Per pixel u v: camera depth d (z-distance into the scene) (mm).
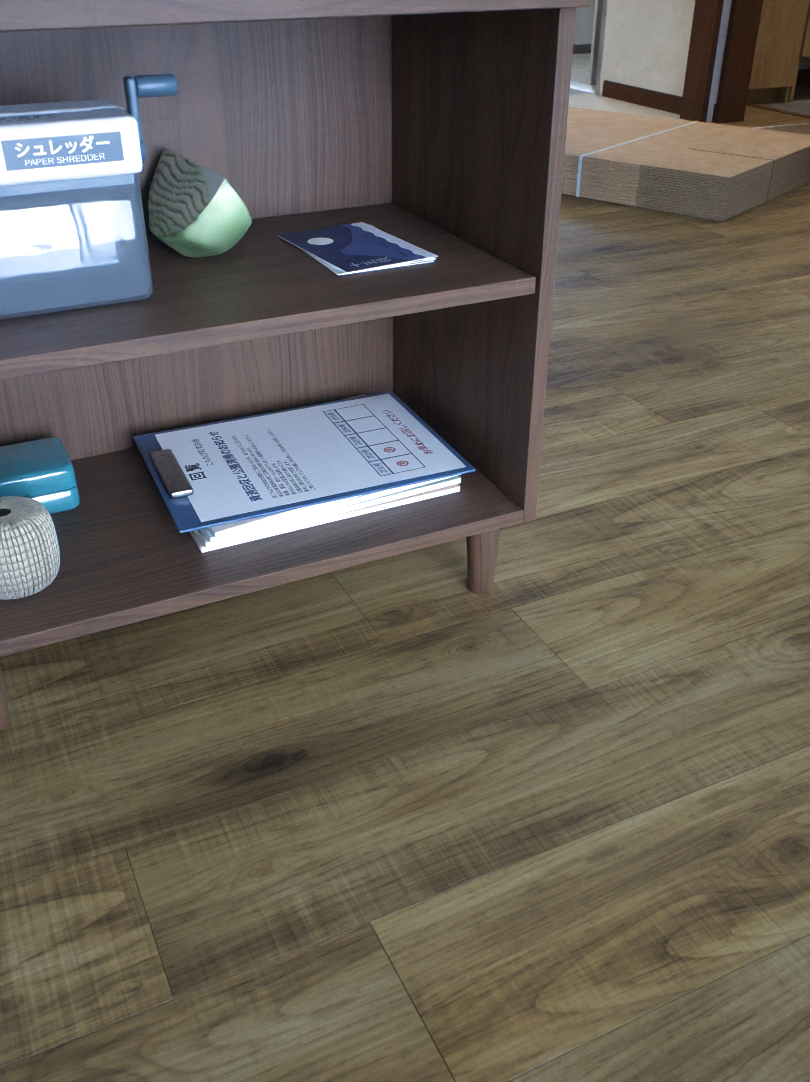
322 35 1060
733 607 1116
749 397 1596
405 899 787
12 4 642
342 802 872
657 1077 667
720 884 799
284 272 953
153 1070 671
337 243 1023
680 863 817
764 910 778
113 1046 685
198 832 844
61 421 1135
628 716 965
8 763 912
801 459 1416
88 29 965
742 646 1057
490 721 959
